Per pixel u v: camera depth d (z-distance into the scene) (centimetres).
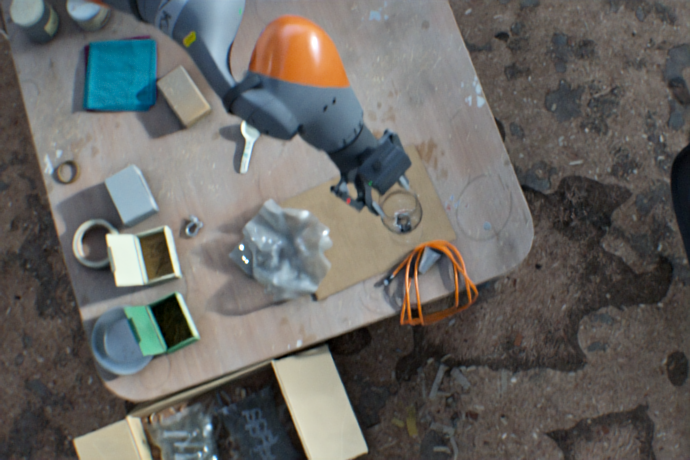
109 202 211.9
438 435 276.5
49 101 216.5
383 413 277.8
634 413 277.0
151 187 212.5
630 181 289.7
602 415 277.1
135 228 210.8
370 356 280.8
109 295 208.1
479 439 276.2
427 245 208.1
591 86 295.3
